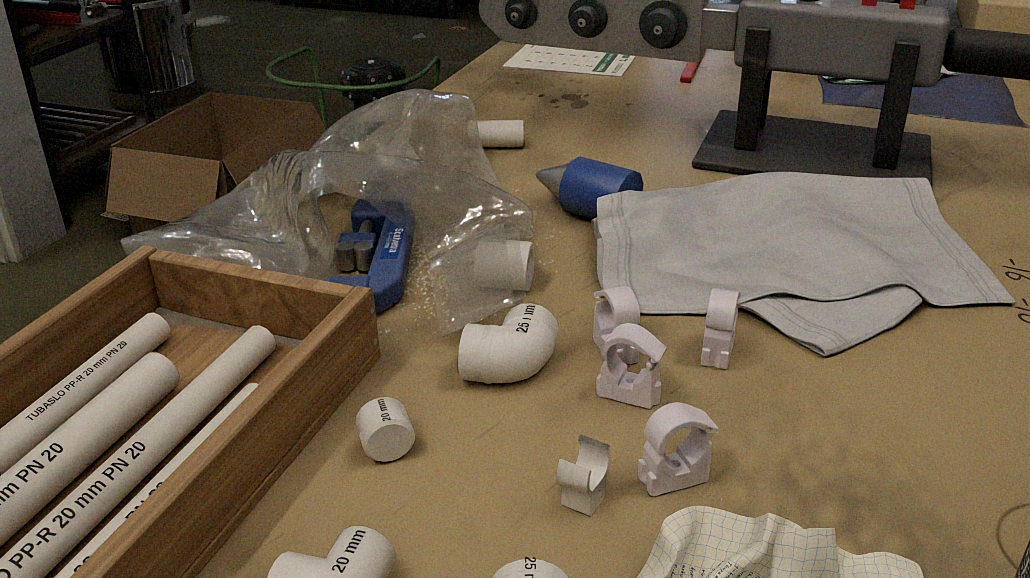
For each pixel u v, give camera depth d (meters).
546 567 0.378
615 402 0.524
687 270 0.641
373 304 0.543
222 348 0.563
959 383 0.532
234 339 0.571
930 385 0.531
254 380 0.534
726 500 0.454
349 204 0.754
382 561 0.398
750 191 0.711
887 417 0.507
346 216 0.735
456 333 0.587
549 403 0.524
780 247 0.646
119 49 3.348
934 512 0.443
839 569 0.410
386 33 4.329
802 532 0.368
